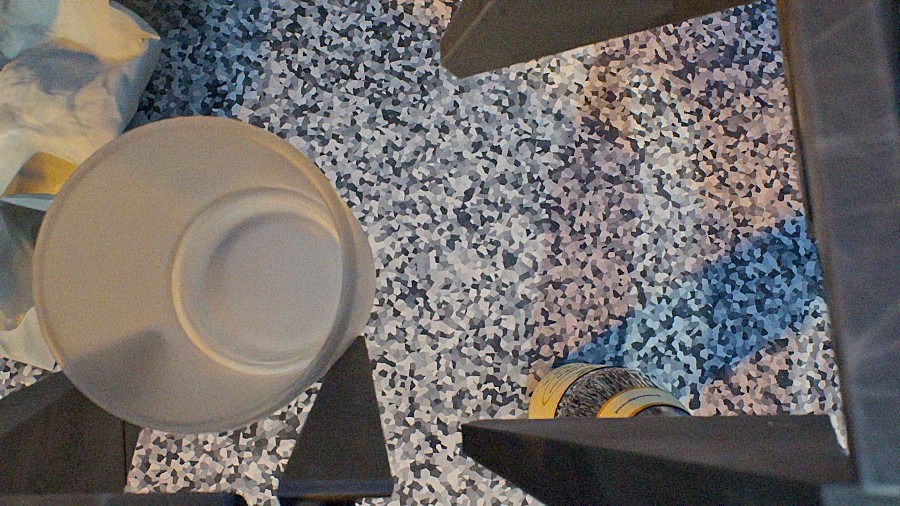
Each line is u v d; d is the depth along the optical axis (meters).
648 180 0.459
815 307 0.451
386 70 0.464
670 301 0.448
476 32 0.150
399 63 0.465
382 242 0.447
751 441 0.096
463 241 0.449
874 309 0.061
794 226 0.459
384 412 0.432
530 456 0.120
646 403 0.268
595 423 0.135
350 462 0.120
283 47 0.463
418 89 0.463
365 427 0.135
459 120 0.461
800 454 0.083
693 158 0.463
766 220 0.459
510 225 0.452
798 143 0.110
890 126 0.062
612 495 0.097
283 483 0.112
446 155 0.457
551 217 0.453
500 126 0.461
